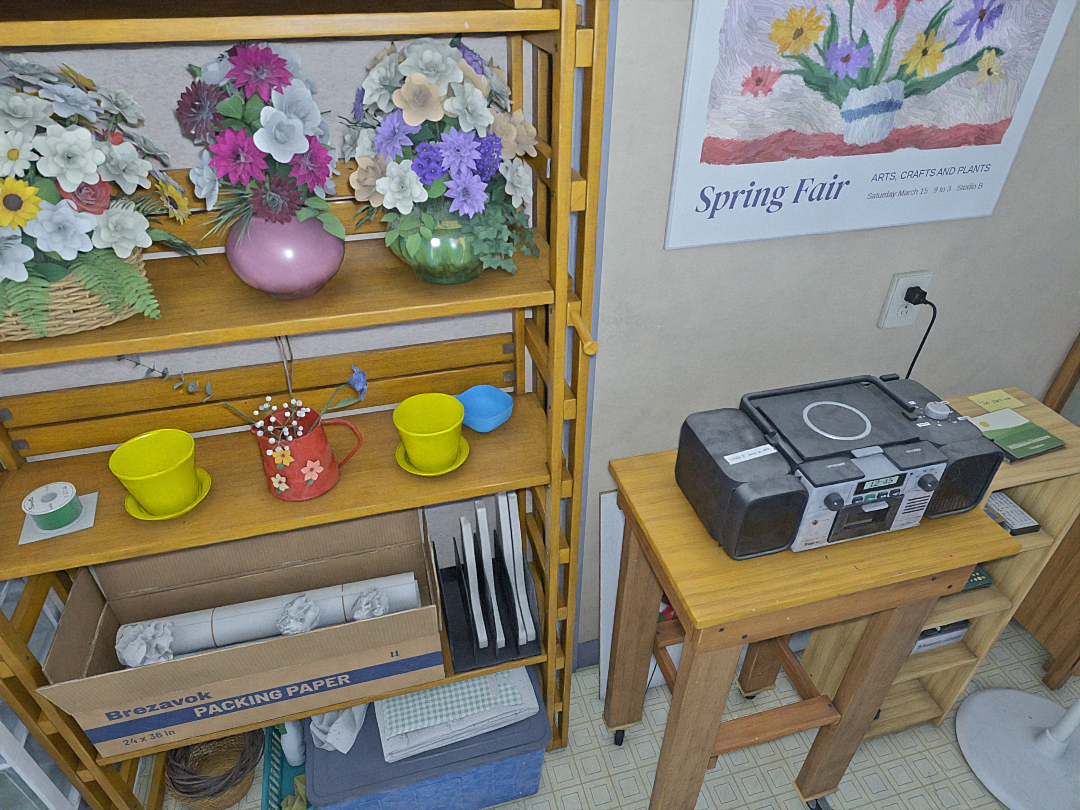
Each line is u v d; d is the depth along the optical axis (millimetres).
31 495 1053
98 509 1092
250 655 1192
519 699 1468
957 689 1670
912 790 1636
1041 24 1146
